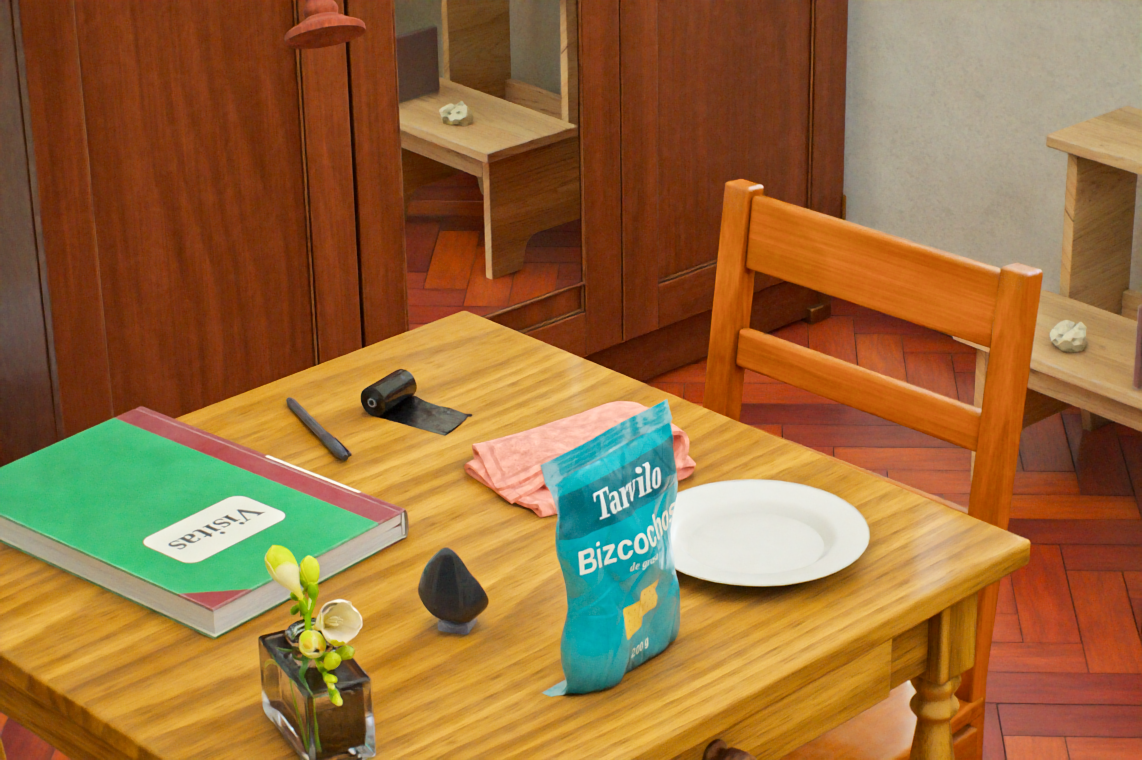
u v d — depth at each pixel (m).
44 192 3.427
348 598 2.208
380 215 3.817
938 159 4.442
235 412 2.539
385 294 3.868
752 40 4.238
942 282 2.522
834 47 4.360
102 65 3.439
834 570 2.201
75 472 2.366
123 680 2.095
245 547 2.233
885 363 4.420
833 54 4.363
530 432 2.415
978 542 2.279
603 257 4.146
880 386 2.597
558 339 4.134
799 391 4.325
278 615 2.184
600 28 3.996
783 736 2.160
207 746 2.006
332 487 2.331
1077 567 3.775
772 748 2.155
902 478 4.037
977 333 2.505
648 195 4.172
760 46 4.254
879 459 4.097
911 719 2.561
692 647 2.127
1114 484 4.008
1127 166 3.839
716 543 2.274
